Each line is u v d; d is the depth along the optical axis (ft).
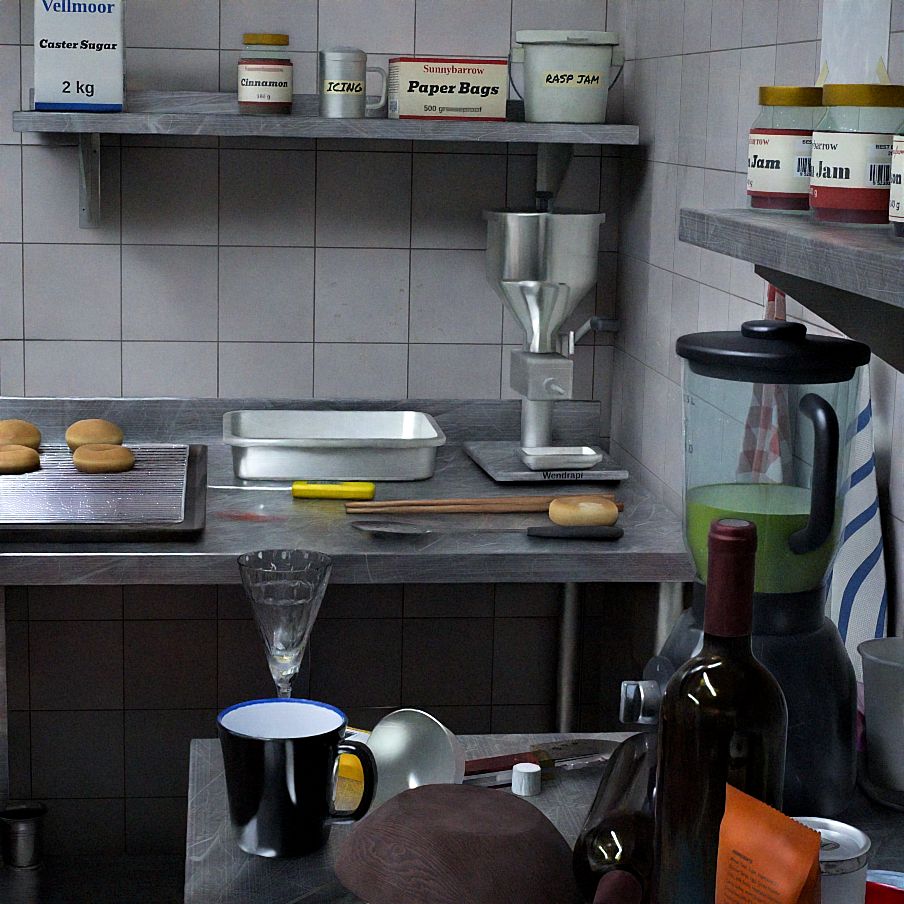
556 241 9.129
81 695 10.134
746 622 3.608
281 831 4.447
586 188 9.976
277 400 9.924
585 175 9.963
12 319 9.741
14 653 10.051
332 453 8.999
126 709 10.178
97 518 7.734
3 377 9.788
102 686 10.139
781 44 7.118
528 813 4.319
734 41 7.769
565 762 5.087
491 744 5.334
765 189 4.892
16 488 8.288
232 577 7.561
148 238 9.751
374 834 4.229
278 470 8.990
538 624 10.369
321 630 10.229
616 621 10.048
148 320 9.825
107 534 7.629
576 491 8.941
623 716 4.821
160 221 9.743
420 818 4.210
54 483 8.426
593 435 10.160
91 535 7.625
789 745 4.657
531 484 9.083
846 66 6.361
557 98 9.199
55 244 9.700
